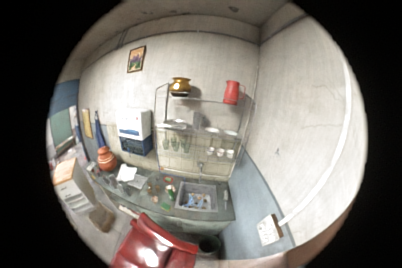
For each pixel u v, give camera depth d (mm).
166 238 389
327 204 89
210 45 659
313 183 201
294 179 315
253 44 624
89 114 829
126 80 747
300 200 235
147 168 1201
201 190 1186
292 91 366
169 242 365
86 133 955
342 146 89
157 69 741
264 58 597
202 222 766
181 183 1134
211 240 937
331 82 104
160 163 1157
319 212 107
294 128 369
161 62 714
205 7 334
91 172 977
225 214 814
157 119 947
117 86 758
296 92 337
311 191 196
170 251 536
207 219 746
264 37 495
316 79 184
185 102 888
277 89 500
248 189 725
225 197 1001
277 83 491
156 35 559
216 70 769
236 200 888
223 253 647
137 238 511
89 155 1205
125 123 744
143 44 587
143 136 824
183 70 764
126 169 1062
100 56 471
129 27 375
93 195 818
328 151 160
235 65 742
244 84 815
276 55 430
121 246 281
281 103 472
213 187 1157
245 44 634
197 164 1100
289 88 386
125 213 1002
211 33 594
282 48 341
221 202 957
